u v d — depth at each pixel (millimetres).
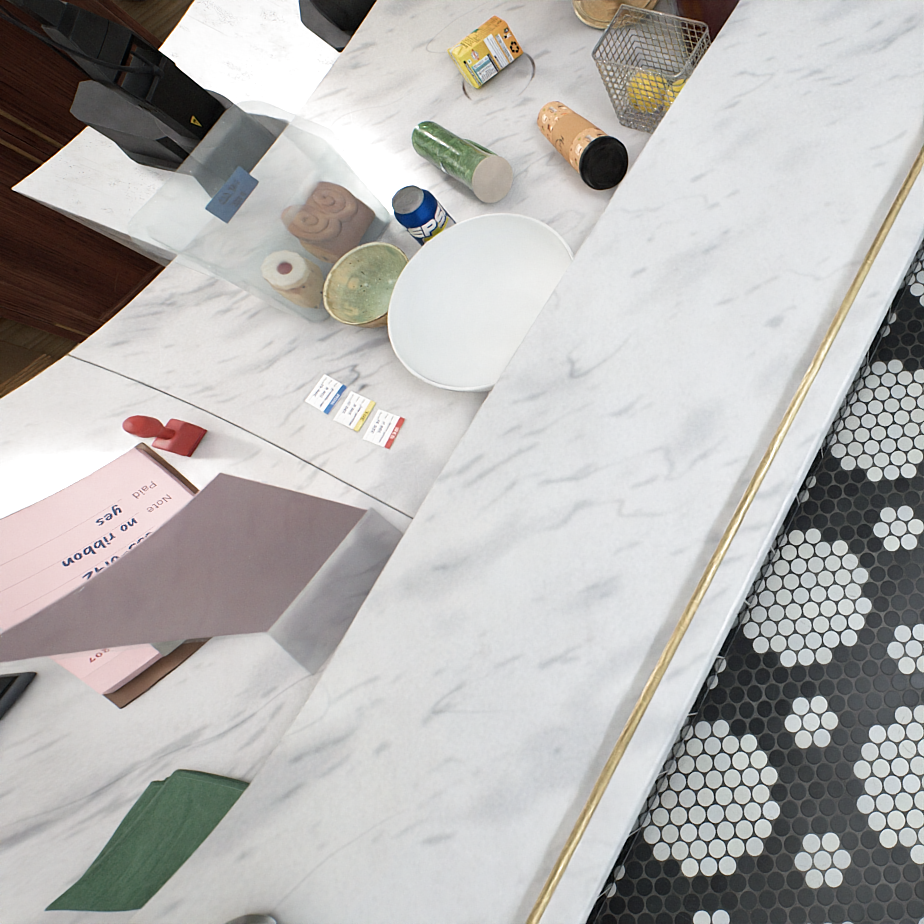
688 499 704
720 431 721
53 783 878
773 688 1719
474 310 1005
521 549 705
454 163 1025
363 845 638
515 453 736
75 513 966
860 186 789
